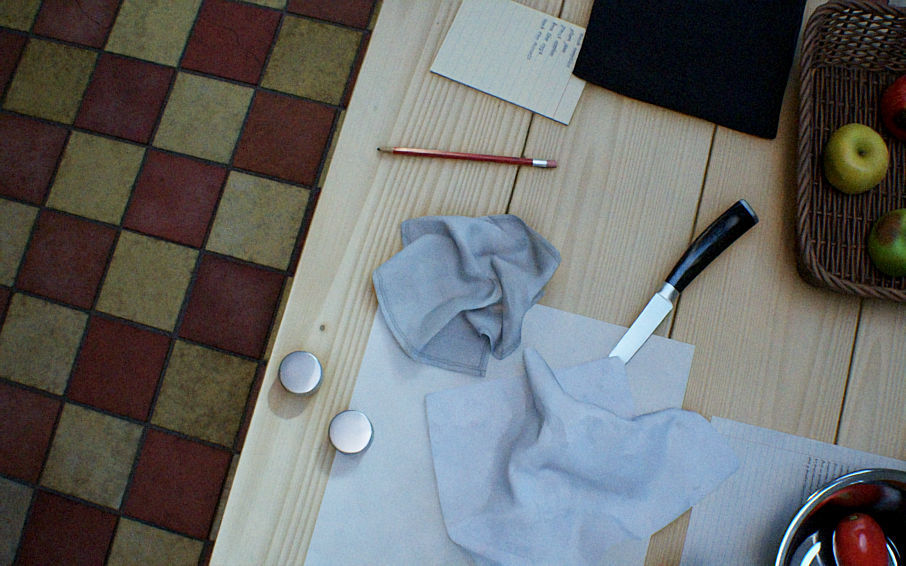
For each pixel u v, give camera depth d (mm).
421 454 1002
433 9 1106
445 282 1038
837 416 1011
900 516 946
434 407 1007
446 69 1086
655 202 1059
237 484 995
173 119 1911
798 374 1020
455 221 1020
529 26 1097
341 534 985
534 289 996
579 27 1097
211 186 1881
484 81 1083
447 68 1086
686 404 1014
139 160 1893
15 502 1753
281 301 1835
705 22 1095
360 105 1082
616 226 1053
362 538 984
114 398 1795
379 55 1094
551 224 1054
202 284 1841
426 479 997
